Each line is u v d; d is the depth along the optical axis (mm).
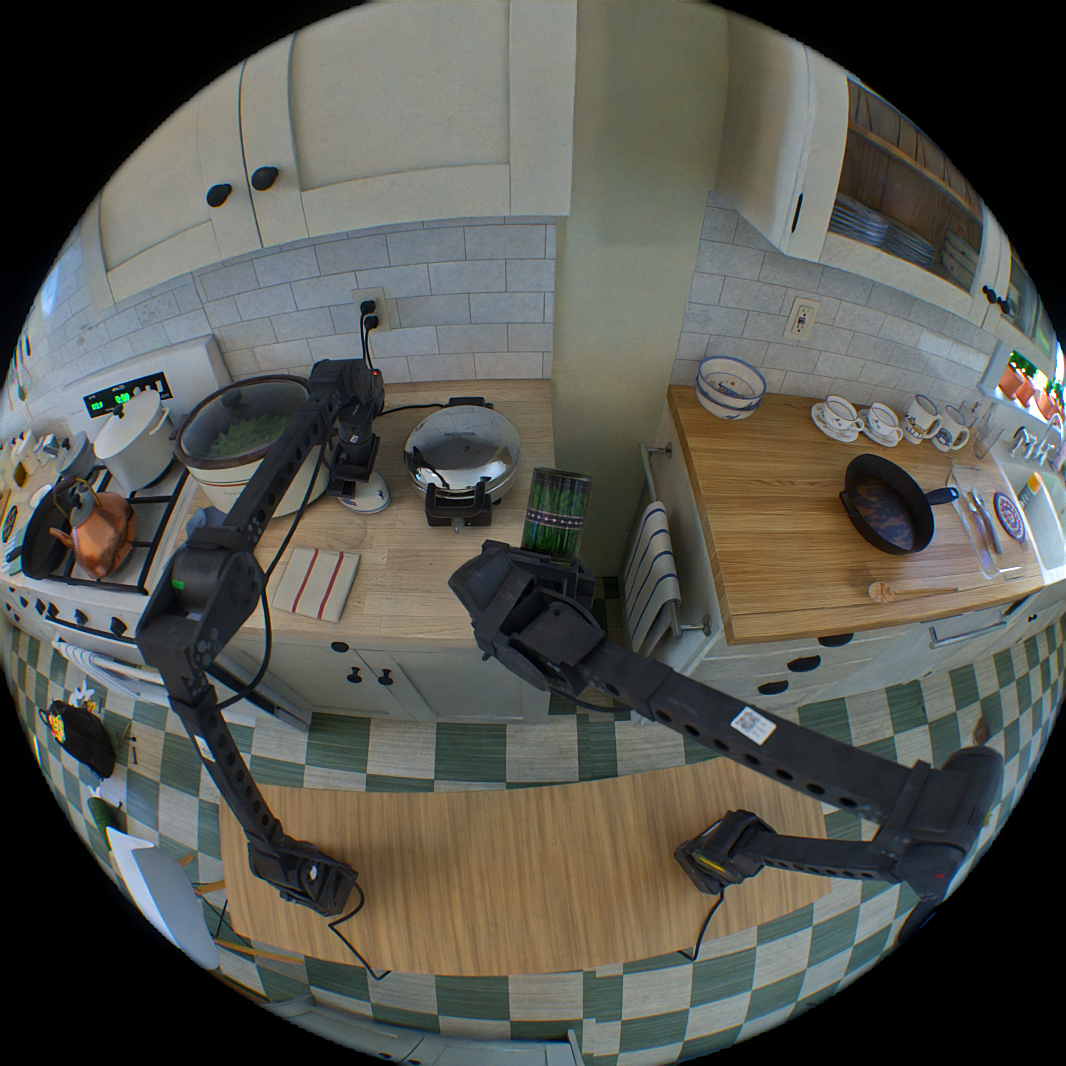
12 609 1096
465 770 1429
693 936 521
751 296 892
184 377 934
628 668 382
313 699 1301
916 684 1531
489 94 365
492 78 346
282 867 426
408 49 296
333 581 782
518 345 1018
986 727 1338
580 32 446
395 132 395
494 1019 881
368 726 1499
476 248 824
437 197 468
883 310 861
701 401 970
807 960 909
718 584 826
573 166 691
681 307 938
